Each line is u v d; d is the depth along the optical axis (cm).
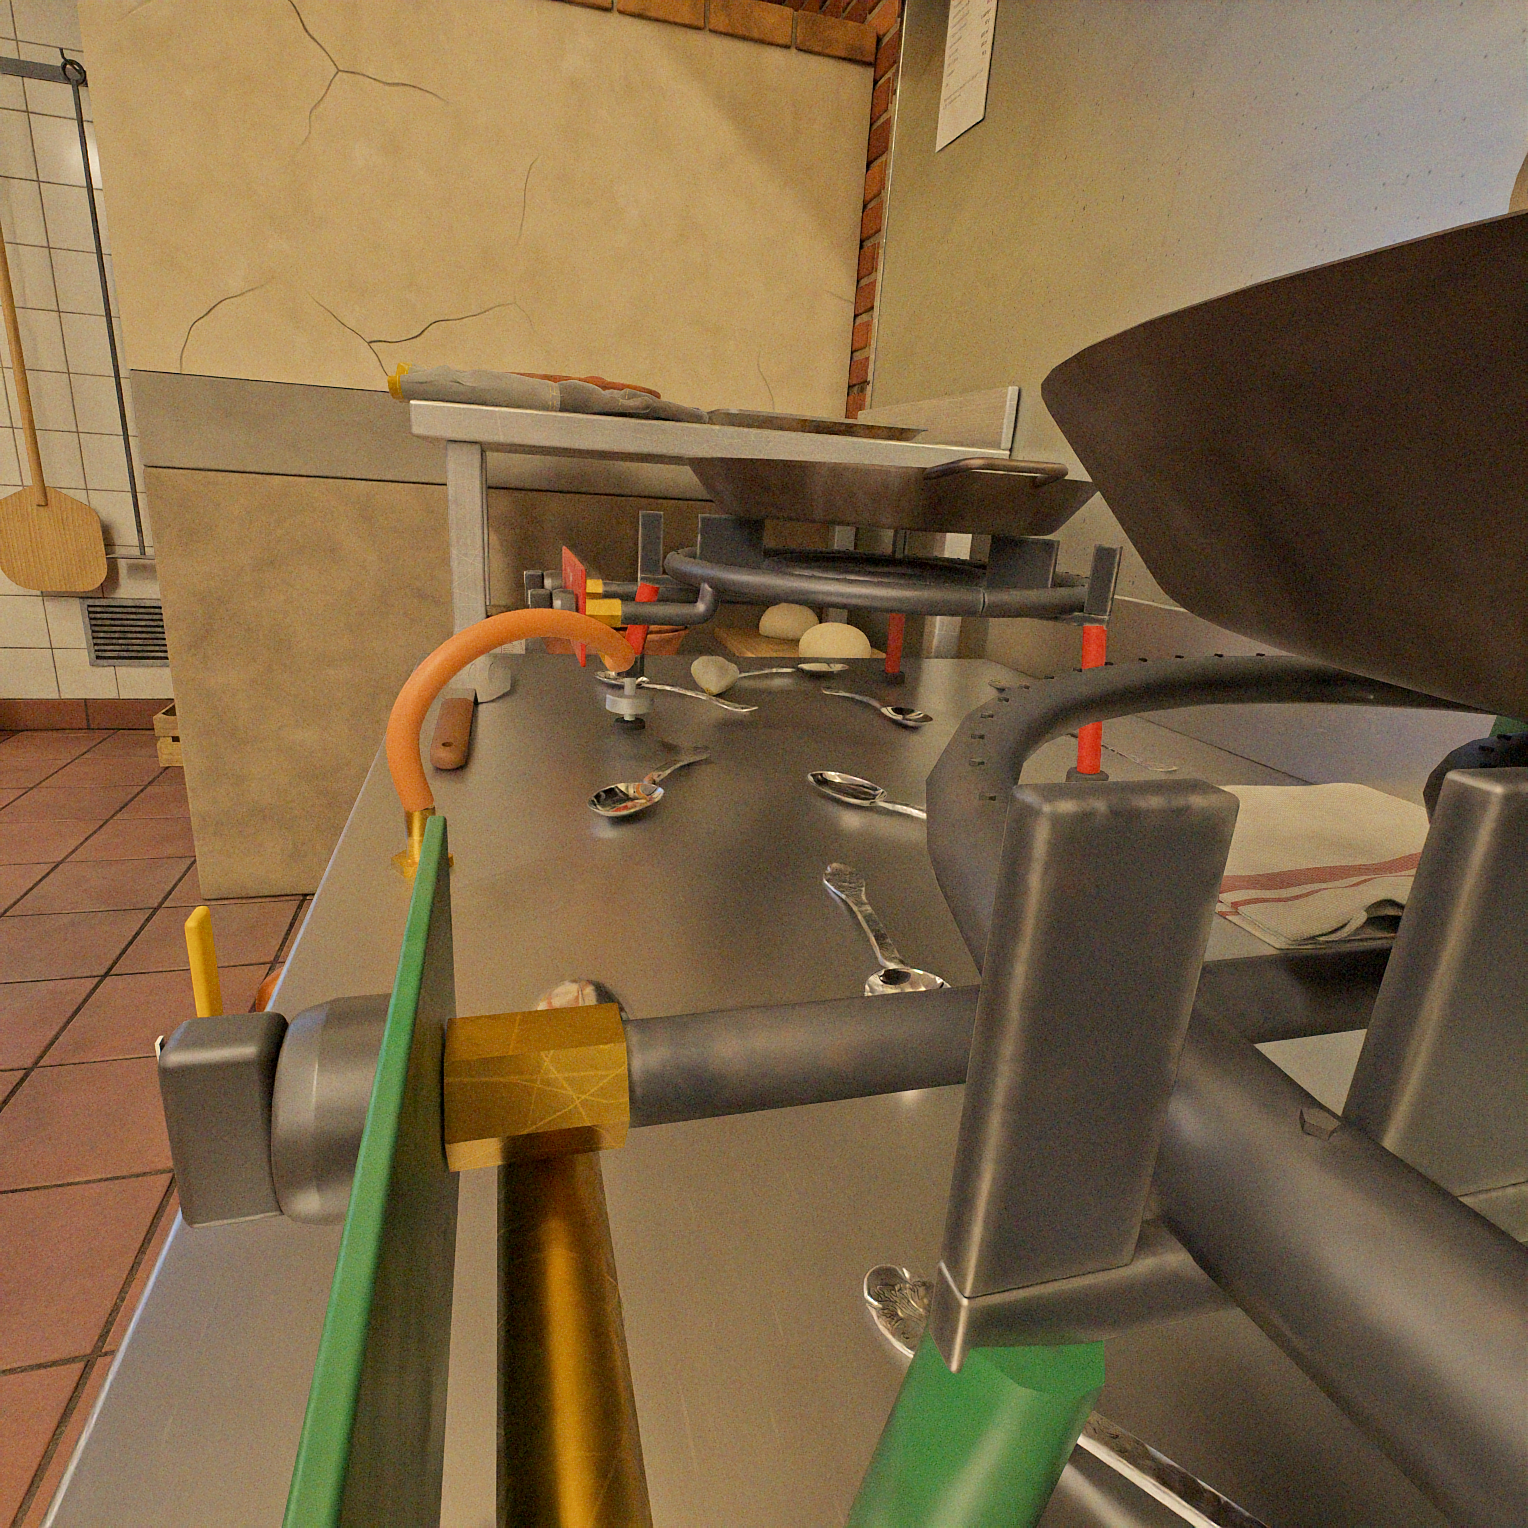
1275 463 11.7
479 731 75.1
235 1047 13.0
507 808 58.3
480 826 55.0
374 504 160.8
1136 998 8.1
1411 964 9.5
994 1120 8.2
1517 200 56.6
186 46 135.2
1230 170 84.3
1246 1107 9.3
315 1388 6.3
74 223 237.2
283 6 136.8
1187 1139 9.4
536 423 104.2
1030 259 116.2
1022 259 117.9
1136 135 96.6
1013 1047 7.9
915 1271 25.3
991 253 125.2
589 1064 14.4
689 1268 24.9
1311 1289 8.0
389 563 164.4
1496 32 61.8
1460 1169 10.4
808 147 162.2
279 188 143.4
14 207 233.0
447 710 71.1
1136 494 16.8
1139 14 95.7
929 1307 24.0
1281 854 57.5
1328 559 12.0
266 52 137.9
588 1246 13.7
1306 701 39.6
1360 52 71.5
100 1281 93.3
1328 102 74.3
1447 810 9.1
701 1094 15.0
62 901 170.3
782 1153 29.5
